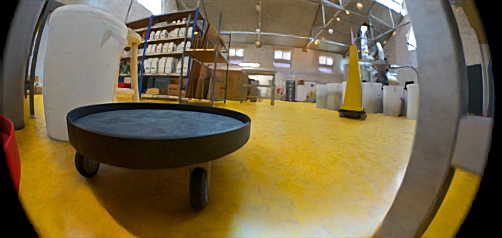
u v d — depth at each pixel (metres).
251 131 0.817
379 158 0.388
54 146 0.171
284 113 1.900
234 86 4.747
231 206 0.222
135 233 0.110
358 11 7.582
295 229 0.165
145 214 0.154
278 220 0.189
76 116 0.188
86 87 0.316
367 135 0.746
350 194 0.232
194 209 0.199
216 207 0.214
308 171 0.363
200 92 2.166
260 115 1.547
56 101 0.209
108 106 0.353
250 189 0.281
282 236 0.153
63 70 0.222
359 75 1.588
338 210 0.192
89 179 0.163
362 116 1.481
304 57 11.996
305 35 10.701
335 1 7.528
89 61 0.312
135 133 0.215
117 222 0.112
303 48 11.970
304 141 0.659
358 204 0.193
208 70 2.318
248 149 0.530
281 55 12.242
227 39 12.035
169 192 0.230
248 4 8.953
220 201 0.233
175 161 0.157
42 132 0.173
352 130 0.913
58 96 0.215
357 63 1.615
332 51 11.625
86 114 0.242
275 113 1.835
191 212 0.191
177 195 0.227
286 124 1.099
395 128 0.924
